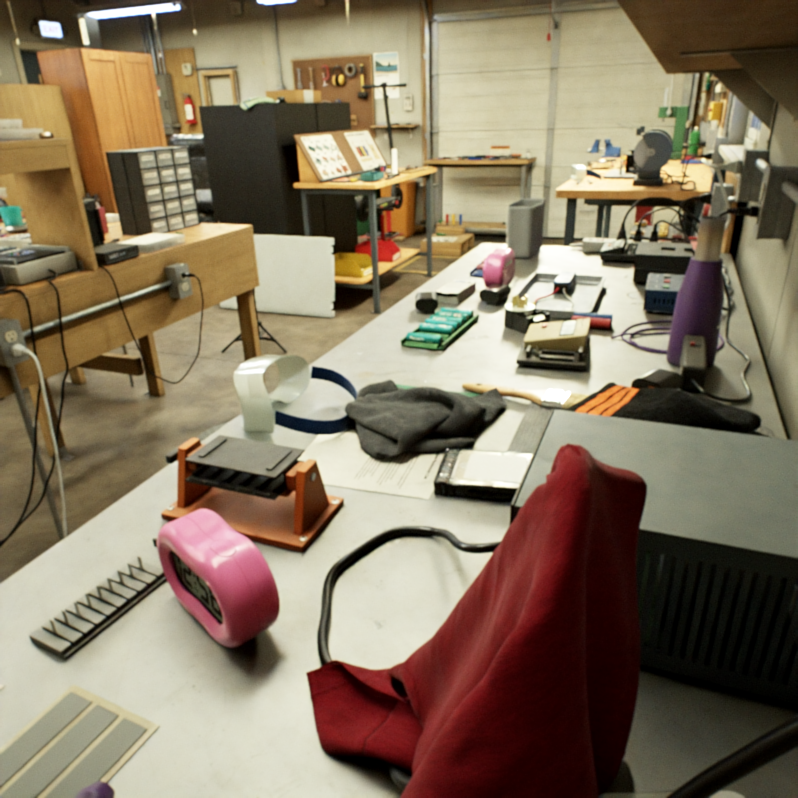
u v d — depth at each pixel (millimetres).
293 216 4451
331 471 753
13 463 2668
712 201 1790
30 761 423
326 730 427
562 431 558
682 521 433
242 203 4433
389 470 751
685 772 403
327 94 7078
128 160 2438
